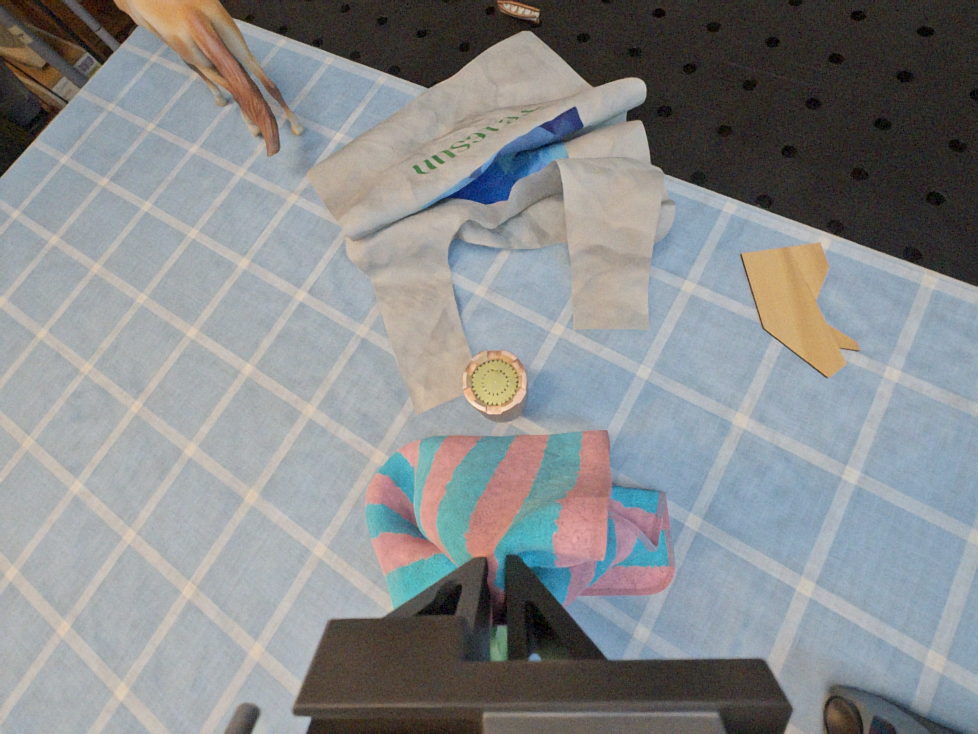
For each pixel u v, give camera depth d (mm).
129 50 449
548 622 104
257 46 422
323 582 270
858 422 252
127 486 309
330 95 389
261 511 289
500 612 115
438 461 227
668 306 288
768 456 254
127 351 342
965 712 209
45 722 271
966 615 220
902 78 318
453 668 73
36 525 310
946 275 269
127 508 304
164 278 357
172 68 431
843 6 336
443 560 203
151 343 341
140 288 358
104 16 1836
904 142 297
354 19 414
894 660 219
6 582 301
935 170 289
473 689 70
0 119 962
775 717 65
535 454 229
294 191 363
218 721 257
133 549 295
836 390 258
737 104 325
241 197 370
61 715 271
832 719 211
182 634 274
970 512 232
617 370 281
